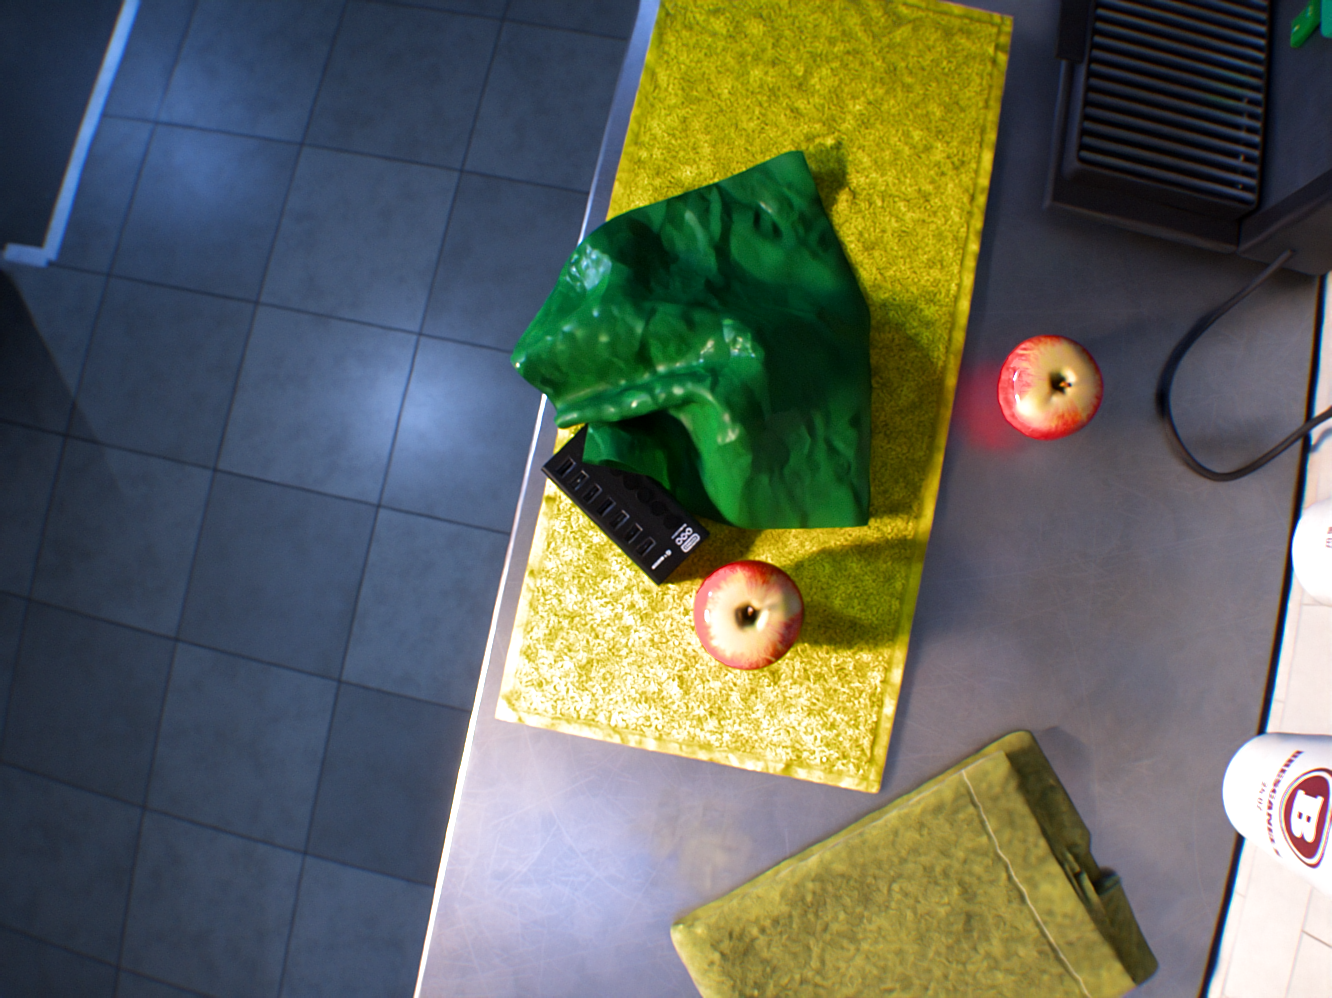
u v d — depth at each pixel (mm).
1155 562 700
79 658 1592
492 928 679
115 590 1603
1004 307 720
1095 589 699
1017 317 719
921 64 735
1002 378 668
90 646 1594
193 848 1559
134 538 1611
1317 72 602
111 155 1681
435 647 1590
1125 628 696
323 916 1547
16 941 1542
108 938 1543
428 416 1627
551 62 1688
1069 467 708
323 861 1556
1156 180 689
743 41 738
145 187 1674
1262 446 708
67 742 1577
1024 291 721
